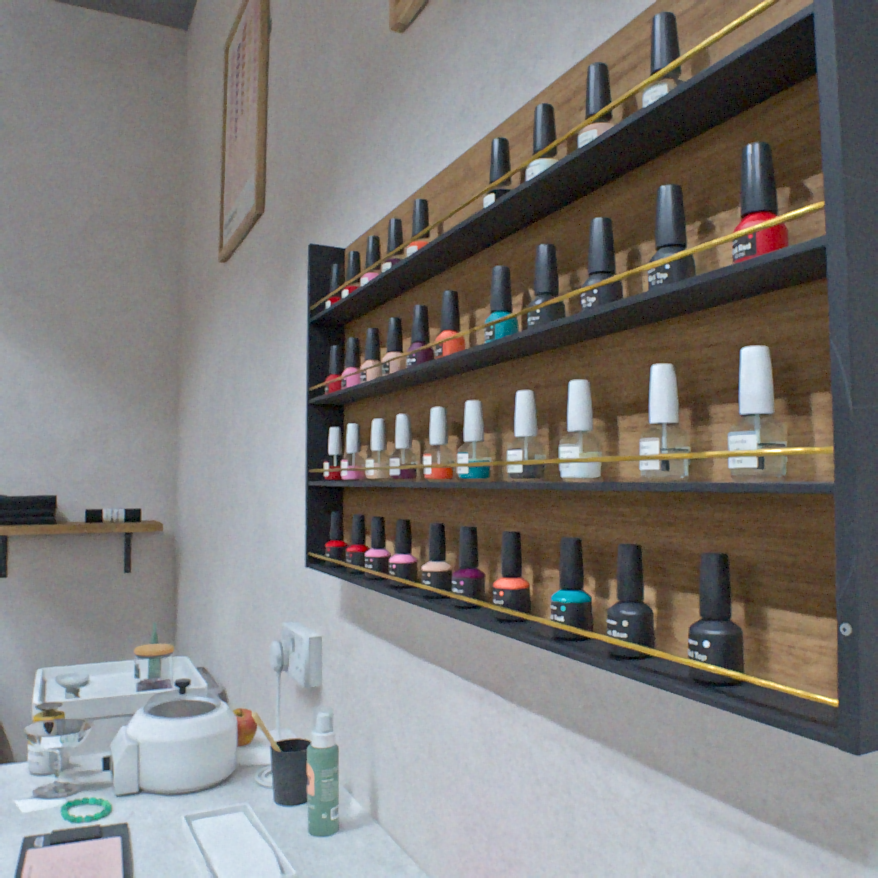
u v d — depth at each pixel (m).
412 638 0.969
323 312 1.129
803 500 0.458
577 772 0.658
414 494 0.962
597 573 0.633
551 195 0.658
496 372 0.788
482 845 0.799
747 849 0.492
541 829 0.703
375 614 1.083
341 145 1.269
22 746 2.701
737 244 0.454
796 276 0.444
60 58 2.868
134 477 2.922
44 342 2.803
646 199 0.590
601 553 0.629
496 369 0.788
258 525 1.724
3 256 2.754
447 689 0.880
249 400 1.836
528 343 0.667
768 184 0.451
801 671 0.455
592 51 0.654
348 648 1.179
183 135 3.064
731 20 0.514
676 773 0.552
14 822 1.033
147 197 2.991
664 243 0.519
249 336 1.854
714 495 0.522
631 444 0.600
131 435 2.925
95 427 2.868
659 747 0.569
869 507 0.370
